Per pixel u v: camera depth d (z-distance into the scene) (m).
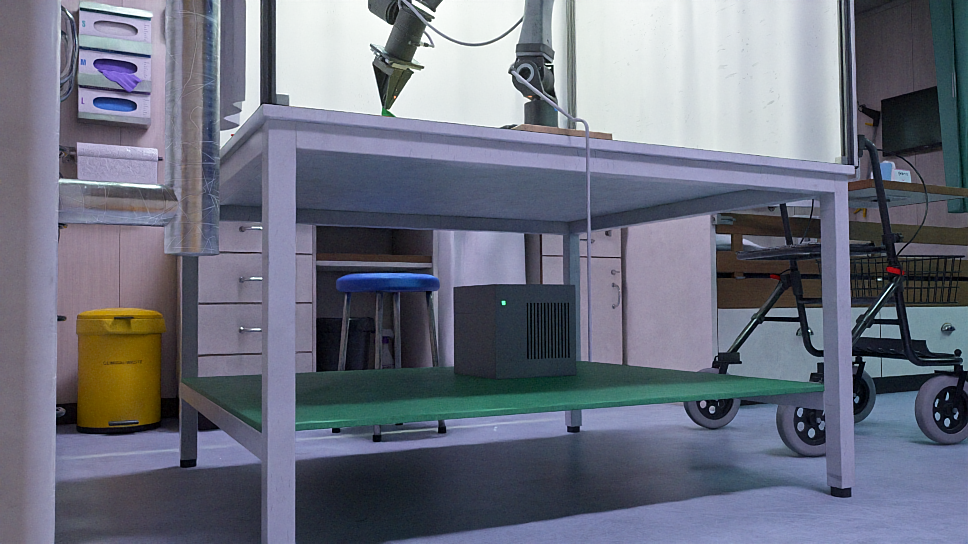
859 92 5.020
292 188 1.215
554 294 2.068
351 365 3.033
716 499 1.718
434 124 1.313
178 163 0.333
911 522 1.524
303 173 1.691
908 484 1.847
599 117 2.660
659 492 1.787
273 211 1.201
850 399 1.740
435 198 2.088
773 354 3.359
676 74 2.317
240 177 1.484
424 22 1.614
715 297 3.220
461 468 2.074
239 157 1.406
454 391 1.707
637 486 1.849
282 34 2.331
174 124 0.334
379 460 2.194
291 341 1.205
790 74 1.928
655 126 2.383
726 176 1.604
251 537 1.458
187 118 0.334
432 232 3.183
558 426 2.798
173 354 3.135
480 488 1.842
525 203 2.202
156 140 3.135
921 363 2.329
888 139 4.775
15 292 0.273
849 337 1.746
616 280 3.641
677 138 2.307
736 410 2.715
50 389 0.280
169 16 0.338
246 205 2.197
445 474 2.001
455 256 3.252
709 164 1.586
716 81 2.168
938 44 4.135
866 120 4.975
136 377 2.753
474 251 3.266
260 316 2.831
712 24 2.196
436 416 1.350
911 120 4.649
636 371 2.203
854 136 1.770
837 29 1.833
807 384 1.798
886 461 2.122
